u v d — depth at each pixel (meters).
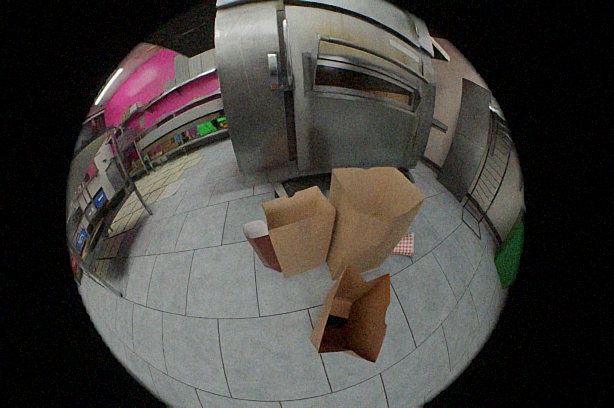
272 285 0.459
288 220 0.411
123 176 1.494
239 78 0.258
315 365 0.249
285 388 0.188
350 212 0.257
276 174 0.549
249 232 0.413
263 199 0.805
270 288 0.451
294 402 0.141
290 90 0.342
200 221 0.711
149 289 0.380
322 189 0.837
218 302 0.404
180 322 0.315
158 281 0.425
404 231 0.296
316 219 0.299
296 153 0.487
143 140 0.289
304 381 0.207
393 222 0.219
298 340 0.317
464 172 0.566
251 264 0.521
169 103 1.462
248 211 0.741
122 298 0.264
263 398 0.149
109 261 0.406
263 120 0.372
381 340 0.124
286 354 0.283
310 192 0.372
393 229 0.258
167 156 2.217
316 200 0.400
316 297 0.419
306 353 0.283
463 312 0.176
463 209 0.607
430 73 0.201
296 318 0.371
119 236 0.631
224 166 1.233
